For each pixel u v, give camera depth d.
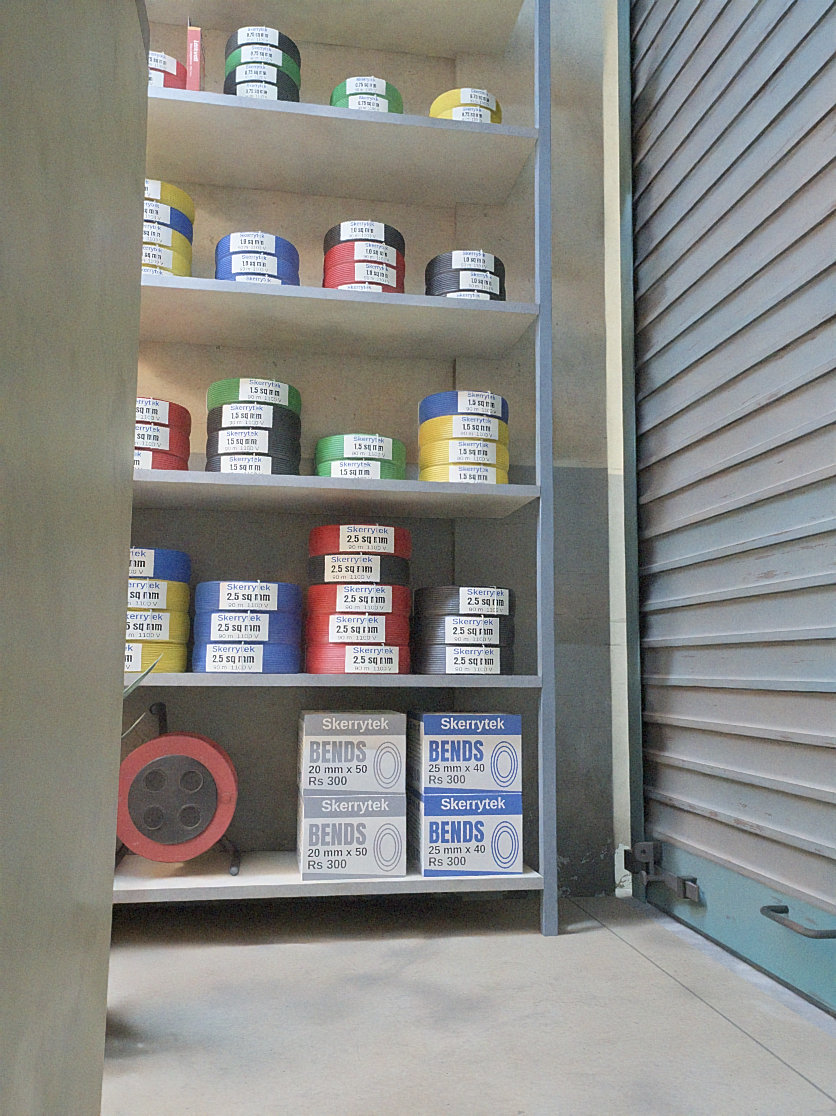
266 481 1.659
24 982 0.370
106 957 0.573
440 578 1.999
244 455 1.715
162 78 1.786
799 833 1.388
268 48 1.823
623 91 2.132
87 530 0.467
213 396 1.755
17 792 0.348
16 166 0.325
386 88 1.865
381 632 1.709
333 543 1.728
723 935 1.597
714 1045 1.183
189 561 1.749
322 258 2.038
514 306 1.774
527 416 2.041
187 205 1.800
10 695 0.334
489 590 1.748
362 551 1.719
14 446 0.330
